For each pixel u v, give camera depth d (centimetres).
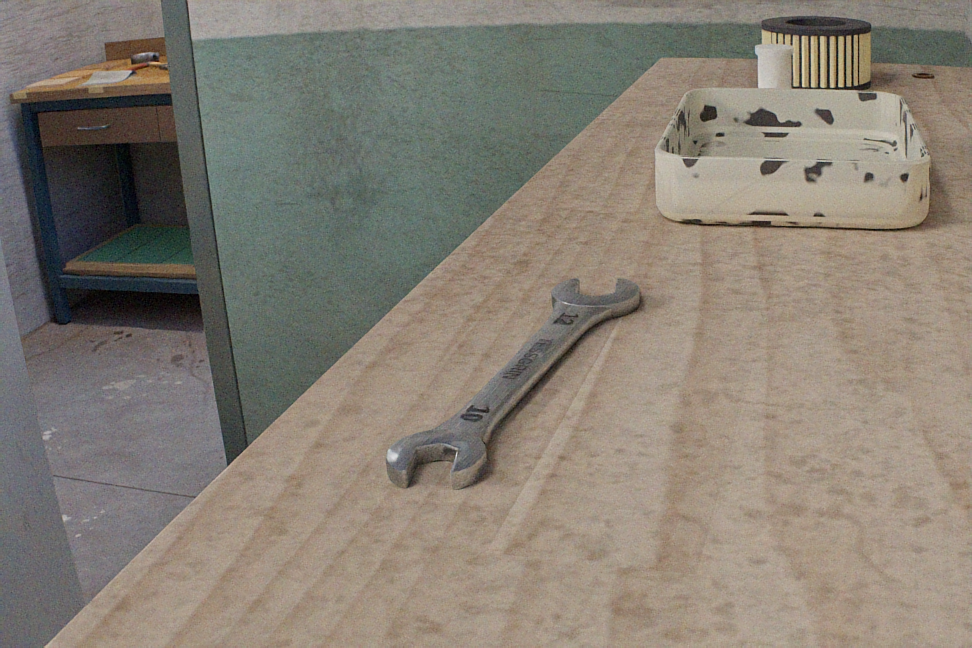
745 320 35.7
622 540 24.6
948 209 45.5
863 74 70.1
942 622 20.8
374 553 24.7
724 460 27.5
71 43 404.7
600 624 21.9
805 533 24.2
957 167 51.7
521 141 130.9
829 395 30.4
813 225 43.7
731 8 118.2
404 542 25.1
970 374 30.9
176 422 320.3
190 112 142.2
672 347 34.1
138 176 438.4
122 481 289.0
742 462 27.4
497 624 22.1
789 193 43.3
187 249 399.9
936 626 20.7
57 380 353.9
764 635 21.1
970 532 23.6
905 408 29.3
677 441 28.6
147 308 411.3
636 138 59.9
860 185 42.5
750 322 35.5
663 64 81.8
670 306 37.2
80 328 396.8
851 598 21.9
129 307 413.8
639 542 24.5
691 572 23.3
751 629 21.3
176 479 288.8
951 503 24.7
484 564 24.1
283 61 136.1
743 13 118.0
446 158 134.5
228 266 149.2
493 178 133.6
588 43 124.4
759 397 30.6
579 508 26.0
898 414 29.0
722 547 24.0
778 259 40.8
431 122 133.4
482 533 25.2
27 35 379.9
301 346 150.2
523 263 42.1
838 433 28.3
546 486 27.0
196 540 25.6
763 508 25.3
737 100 56.9
